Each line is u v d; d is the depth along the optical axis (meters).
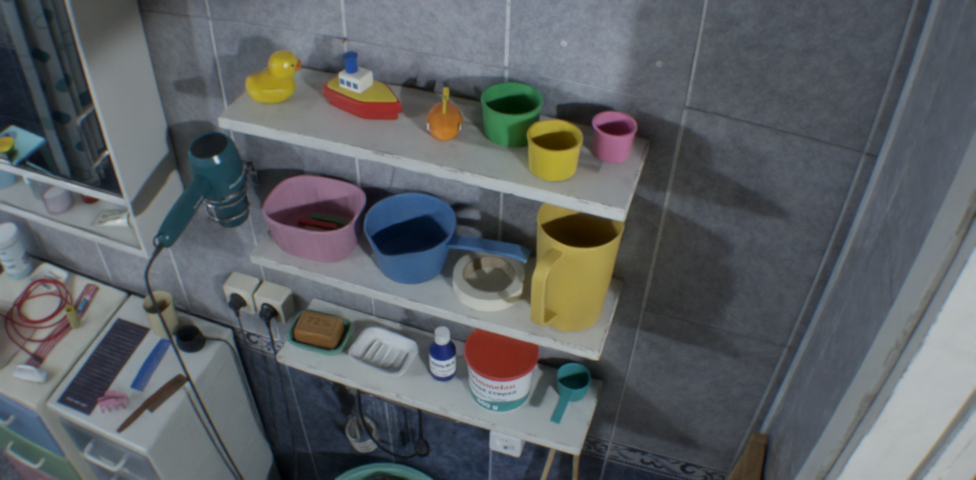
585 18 1.028
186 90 1.363
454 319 1.265
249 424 2.021
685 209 1.181
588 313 1.204
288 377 1.899
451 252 1.351
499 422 1.435
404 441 1.913
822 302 1.202
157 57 1.331
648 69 1.047
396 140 1.102
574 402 1.469
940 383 0.699
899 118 0.950
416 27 1.125
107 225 1.530
